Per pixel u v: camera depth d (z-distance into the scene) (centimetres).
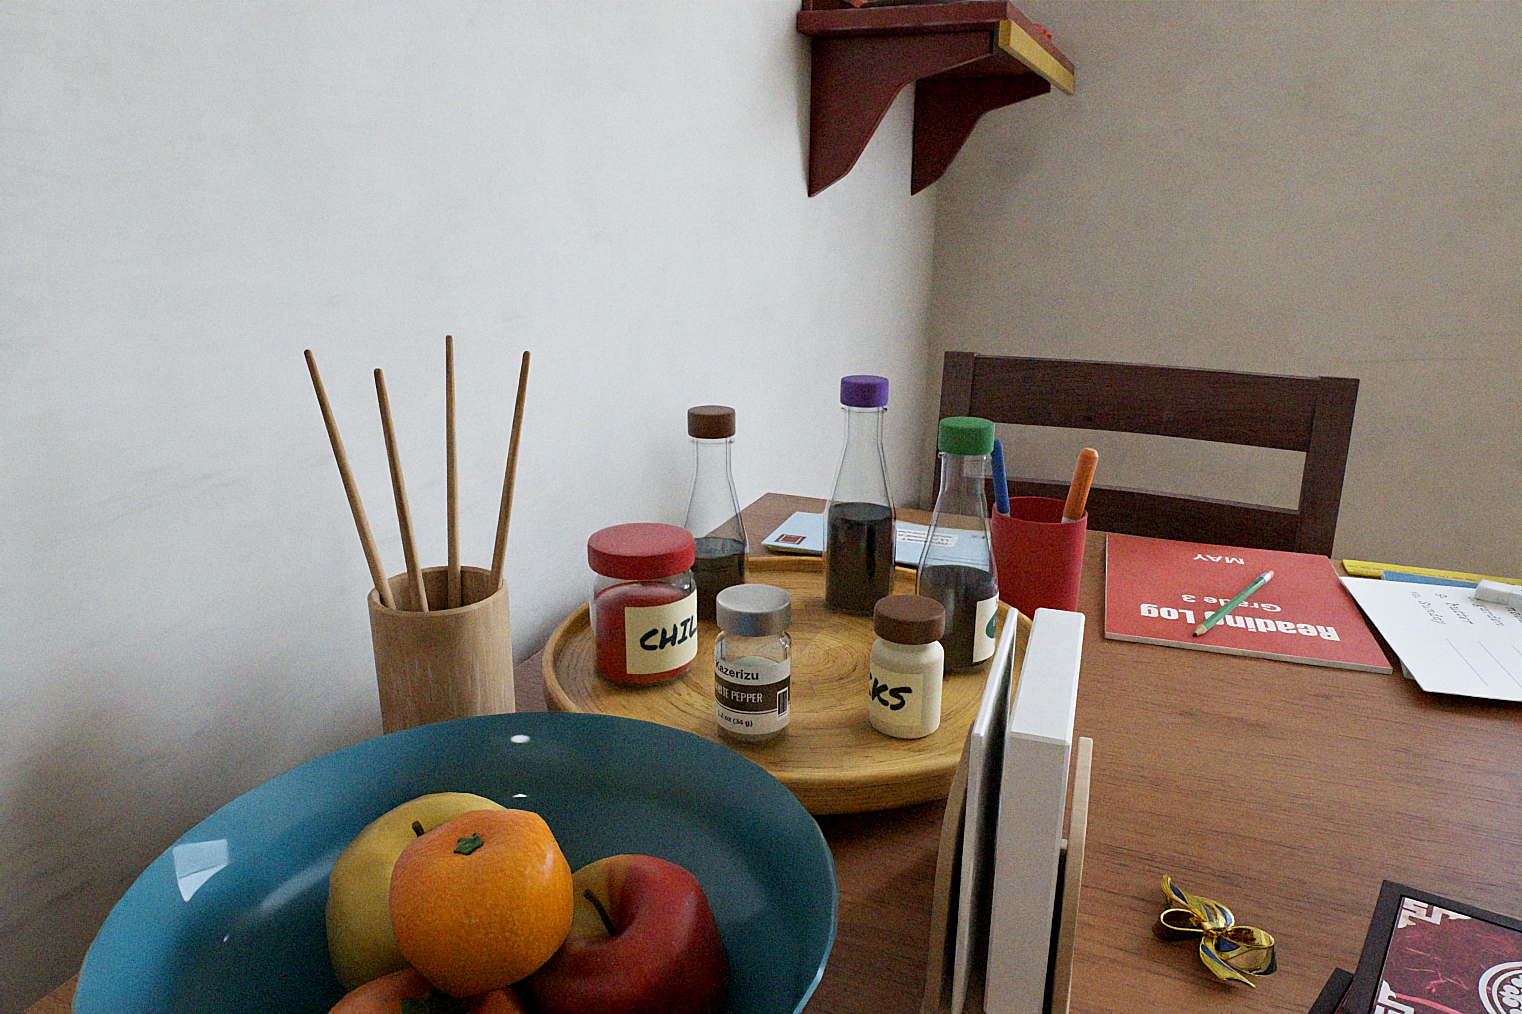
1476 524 187.6
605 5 88.4
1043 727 37.6
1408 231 179.6
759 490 135.5
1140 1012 42.4
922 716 57.0
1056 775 37.0
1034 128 197.7
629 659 62.2
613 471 99.0
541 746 48.4
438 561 76.3
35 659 49.3
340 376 65.3
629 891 37.7
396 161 67.6
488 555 81.9
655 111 98.5
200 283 55.2
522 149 80.0
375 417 68.5
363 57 64.0
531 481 86.3
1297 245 186.5
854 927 47.2
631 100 94.2
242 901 40.7
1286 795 57.7
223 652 59.4
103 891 54.1
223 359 57.1
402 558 72.6
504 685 55.9
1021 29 125.5
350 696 69.4
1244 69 182.3
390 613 52.3
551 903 33.7
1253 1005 42.8
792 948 38.4
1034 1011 40.0
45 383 48.3
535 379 85.2
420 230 70.5
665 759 47.2
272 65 57.9
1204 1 181.9
